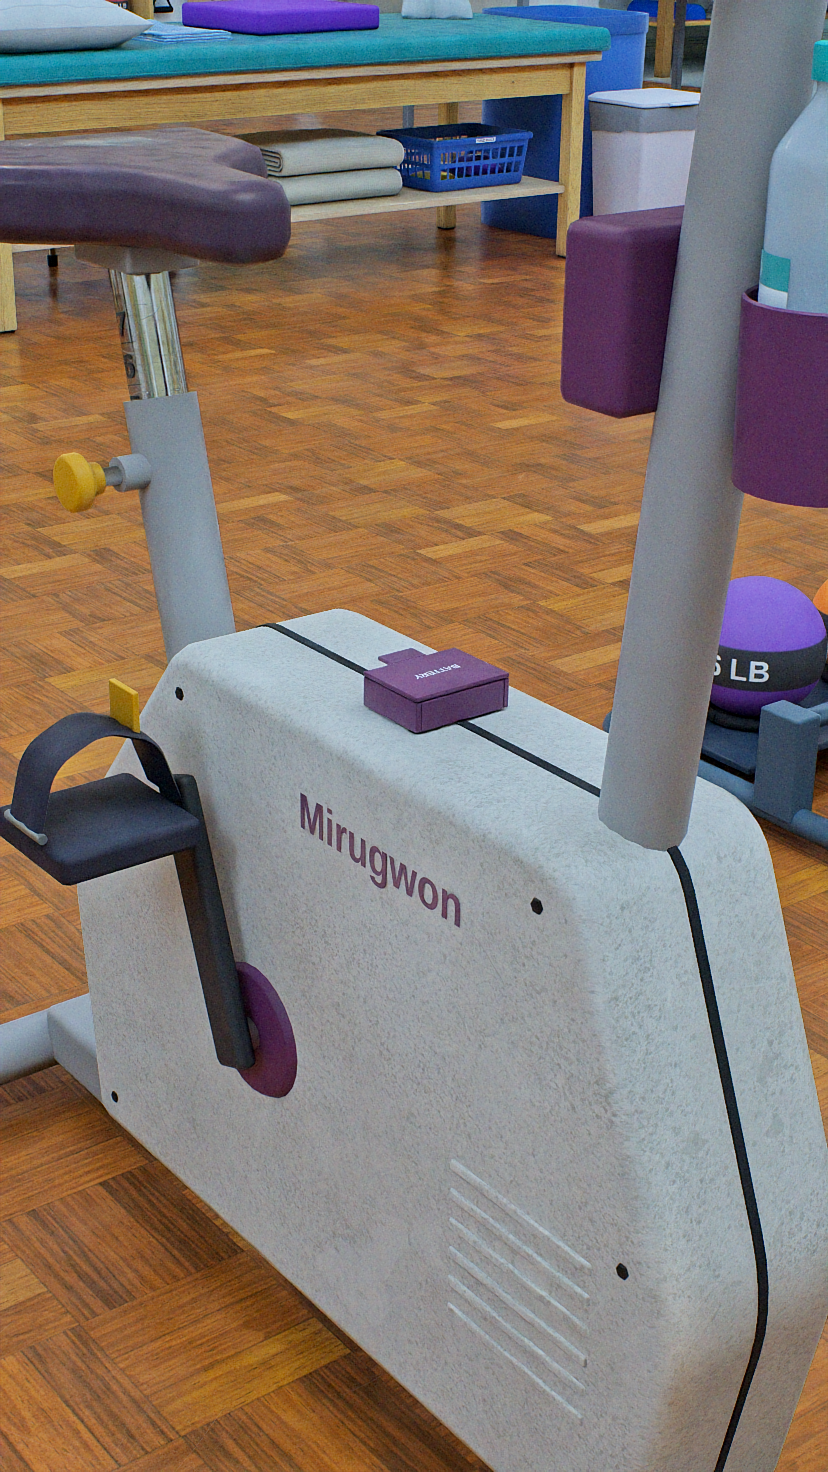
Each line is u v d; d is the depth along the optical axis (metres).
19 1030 1.846
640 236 0.997
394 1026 1.283
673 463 1.035
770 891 1.178
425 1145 1.286
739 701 2.516
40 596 3.131
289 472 3.770
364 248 5.878
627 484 3.729
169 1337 1.583
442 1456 1.470
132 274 1.425
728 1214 1.152
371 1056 1.314
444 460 3.858
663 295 1.017
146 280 1.449
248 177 1.337
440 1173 1.280
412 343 4.764
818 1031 2.006
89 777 2.528
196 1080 1.528
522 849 1.135
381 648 1.394
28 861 2.317
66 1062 1.837
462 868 1.181
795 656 2.484
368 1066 1.320
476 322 4.984
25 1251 1.677
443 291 5.326
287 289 5.321
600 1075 1.121
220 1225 1.712
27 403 4.205
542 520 3.522
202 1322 1.599
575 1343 1.202
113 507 3.556
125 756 1.497
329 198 5.356
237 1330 1.591
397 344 4.752
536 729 1.269
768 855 1.182
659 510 1.050
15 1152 1.803
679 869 1.139
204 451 1.488
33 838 1.312
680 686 1.090
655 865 1.134
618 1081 1.116
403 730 1.265
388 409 4.202
